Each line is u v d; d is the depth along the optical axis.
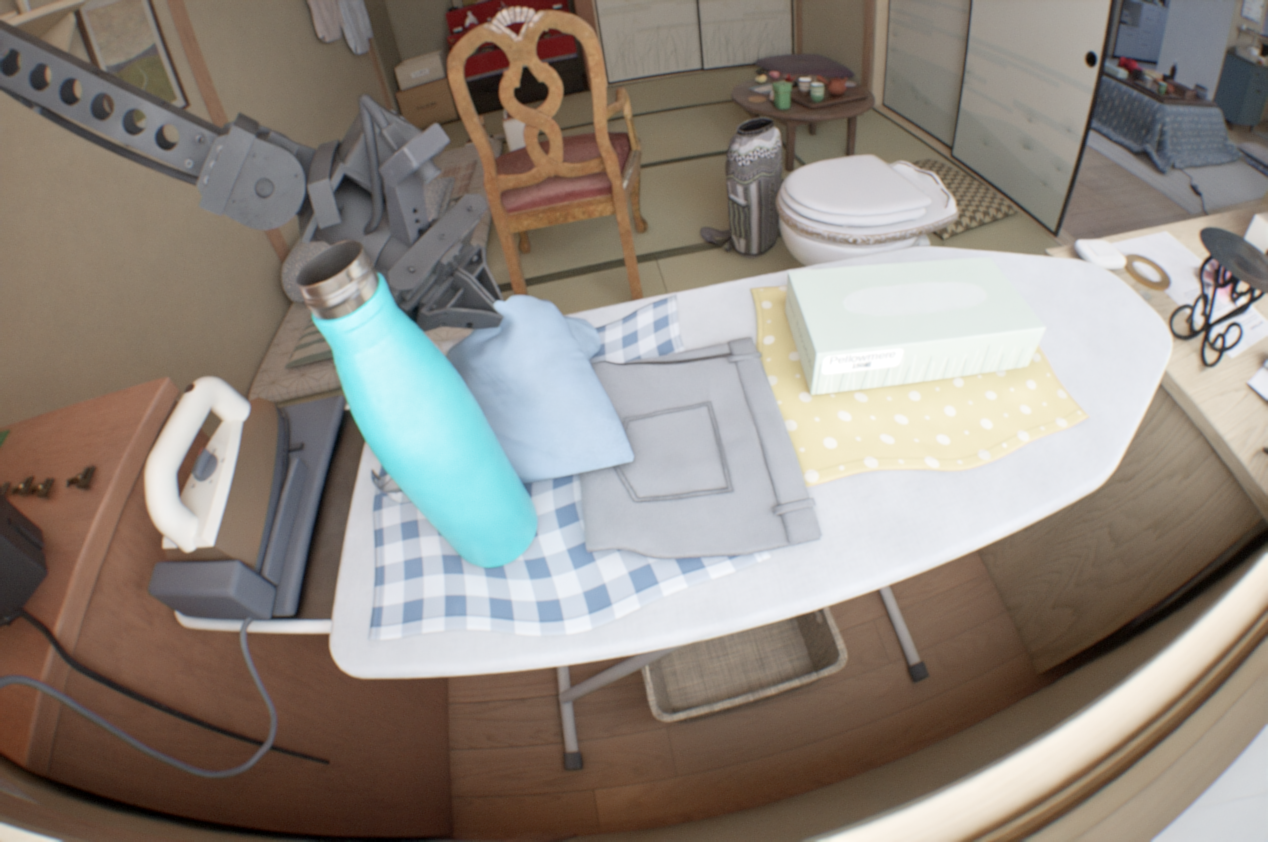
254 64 1.894
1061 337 0.451
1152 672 0.167
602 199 1.623
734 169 1.730
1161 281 0.593
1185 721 0.129
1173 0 3.117
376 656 0.302
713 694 0.898
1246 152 2.425
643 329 0.534
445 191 2.296
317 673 0.562
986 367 0.425
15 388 0.659
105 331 1.016
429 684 0.865
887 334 0.414
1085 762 0.148
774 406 0.424
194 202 1.494
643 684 0.932
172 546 0.304
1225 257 0.404
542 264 2.125
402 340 0.242
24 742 0.122
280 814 0.361
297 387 1.655
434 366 0.260
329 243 0.355
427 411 0.255
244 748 0.368
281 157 0.285
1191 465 0.454
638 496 0.378
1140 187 2.198
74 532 0.280
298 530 0.394
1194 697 0.137
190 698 0.330
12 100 0.619
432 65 3.760
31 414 0.700
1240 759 0.082
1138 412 0.365
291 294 1.927
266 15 1.964
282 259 2.090
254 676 0.299
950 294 0.443
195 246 1.491
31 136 0.711
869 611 0.981
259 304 1.882
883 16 2.781
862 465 0.383
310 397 1.682
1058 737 0.163
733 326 0.523
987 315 0.416
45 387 0.762
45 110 0.181
